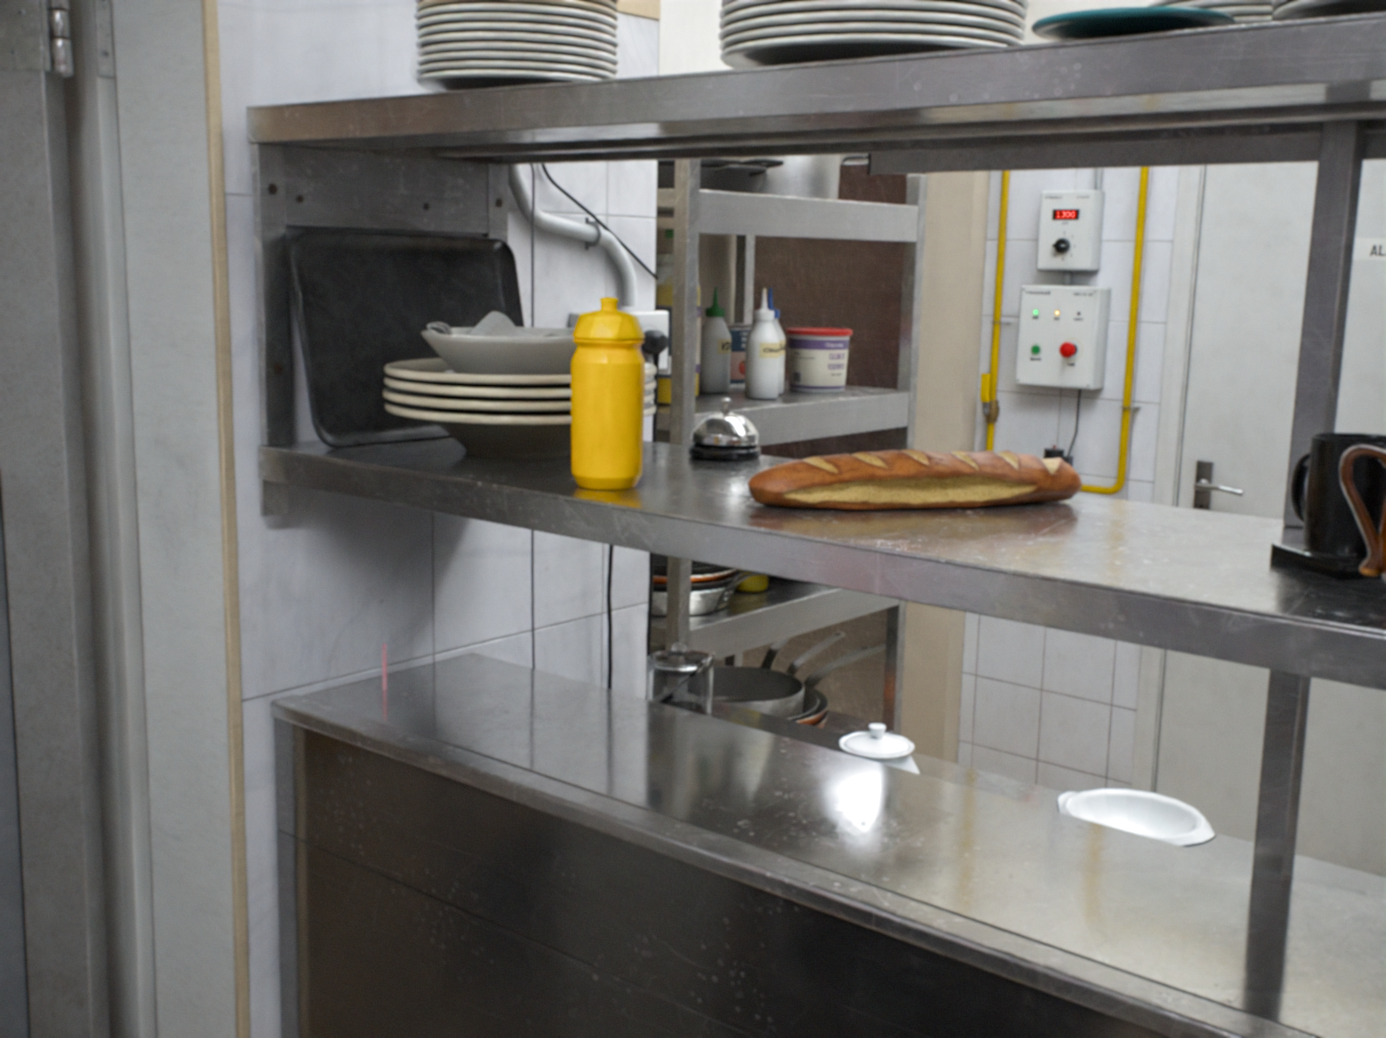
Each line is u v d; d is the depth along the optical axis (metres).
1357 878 1.688
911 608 4.242
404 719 1.769
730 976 1.398
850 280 4.349
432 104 1.495
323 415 1.763
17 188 1.771
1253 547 1.254
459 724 1.754
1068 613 1.115
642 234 2.252
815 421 2.718
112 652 1.965
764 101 1.236
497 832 1.589
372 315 1.826
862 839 1.432
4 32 1.738
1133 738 3.943
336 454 1.700
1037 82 1.081
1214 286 3.667
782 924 1.350
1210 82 1.003
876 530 1.294
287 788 1.832
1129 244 3.790
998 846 1.424
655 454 1.763
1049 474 1.441
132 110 1.779
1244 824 3.782
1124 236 3.795
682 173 2.369
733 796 1.539
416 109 1.512
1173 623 1.063
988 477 1.418
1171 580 1.114
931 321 4.090
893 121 1.258
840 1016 1.319
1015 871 1.367
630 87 1.327
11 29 1.737
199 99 1.690
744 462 1.710
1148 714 3.893
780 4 1.228
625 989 1.491
